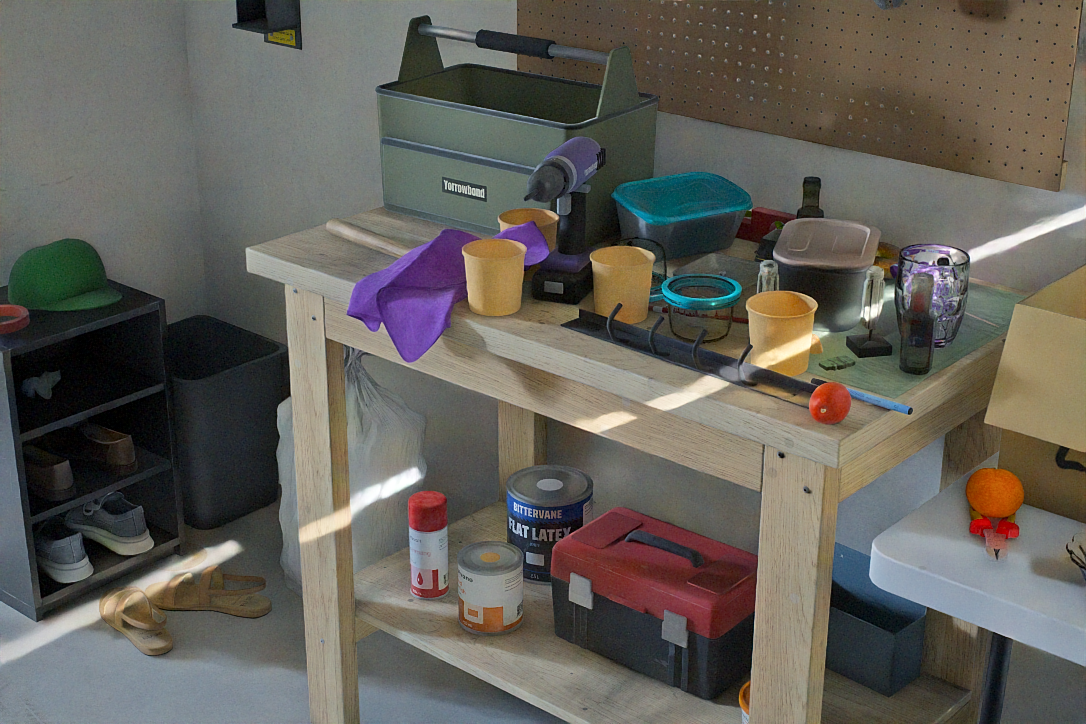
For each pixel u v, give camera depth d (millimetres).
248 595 3292
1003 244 2442
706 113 2687
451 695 3012
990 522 2009
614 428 2246
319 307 2579
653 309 2344
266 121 3448
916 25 2402
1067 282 2118
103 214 3494
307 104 3350
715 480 2934
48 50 3296
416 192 2692
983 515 2027
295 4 3278
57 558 3271
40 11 3261
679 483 2992
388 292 2399
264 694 3011
